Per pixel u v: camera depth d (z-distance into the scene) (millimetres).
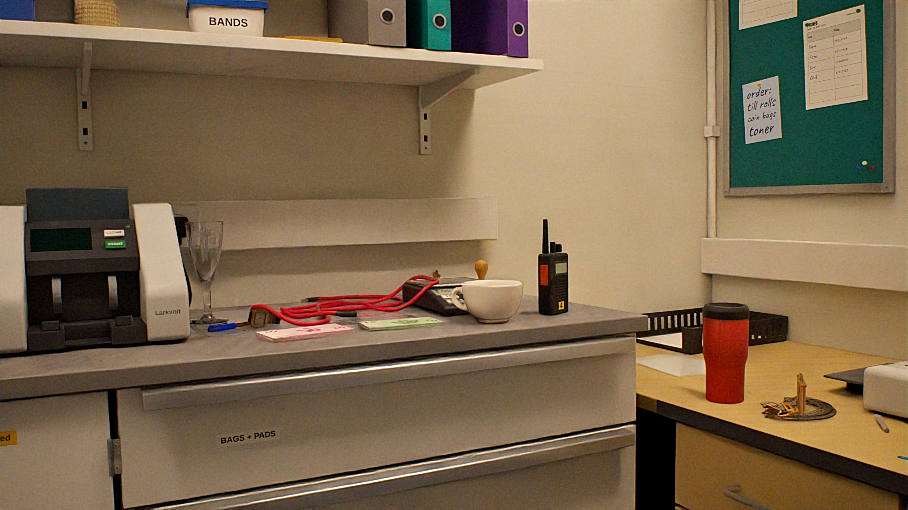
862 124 1776
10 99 1423
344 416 1166
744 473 1274
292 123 1668
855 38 1779
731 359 1376
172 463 1056
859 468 1064
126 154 1521
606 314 1423
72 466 999
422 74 1636
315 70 1562
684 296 2193
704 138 2201
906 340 1714
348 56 1423
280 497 1096
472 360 1224
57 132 1462
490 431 1282
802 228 1954
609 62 2038
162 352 1111
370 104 1745
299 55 1403
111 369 1002
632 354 1410
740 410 1343
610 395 1392
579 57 1994
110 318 1221
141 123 1530
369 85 1742
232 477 1094
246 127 1624
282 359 1104
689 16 2156
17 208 1206
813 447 1132
